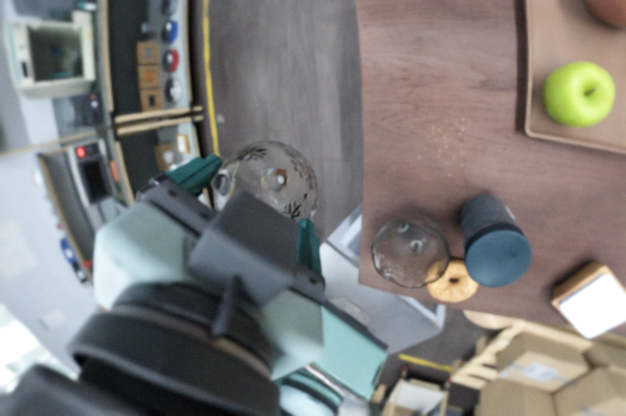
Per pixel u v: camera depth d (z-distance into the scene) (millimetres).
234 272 63
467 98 232
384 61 268
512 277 176
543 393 622
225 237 59
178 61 1327
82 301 1288
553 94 142
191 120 1505
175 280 58
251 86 1280
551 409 537
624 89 109
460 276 296
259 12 1046
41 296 964
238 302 68
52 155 1031
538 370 632
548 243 224
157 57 1450
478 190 266
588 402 399
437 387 1242
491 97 215
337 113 1080
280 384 475
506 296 283
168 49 1258
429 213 316
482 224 200
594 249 180
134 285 51
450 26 204
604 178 154
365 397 370
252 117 1366
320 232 1423
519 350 716
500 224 181
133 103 1574
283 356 71
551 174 200
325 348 434
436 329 469
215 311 53
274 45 1094
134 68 1476
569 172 184
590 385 433
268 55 1138
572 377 528
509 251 172
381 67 273
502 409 706
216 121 1560
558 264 220
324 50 977
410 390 1364
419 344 1346
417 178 308
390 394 1671
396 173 322
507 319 546
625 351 435
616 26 91
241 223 69
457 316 1117
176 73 1392
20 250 846
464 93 232
